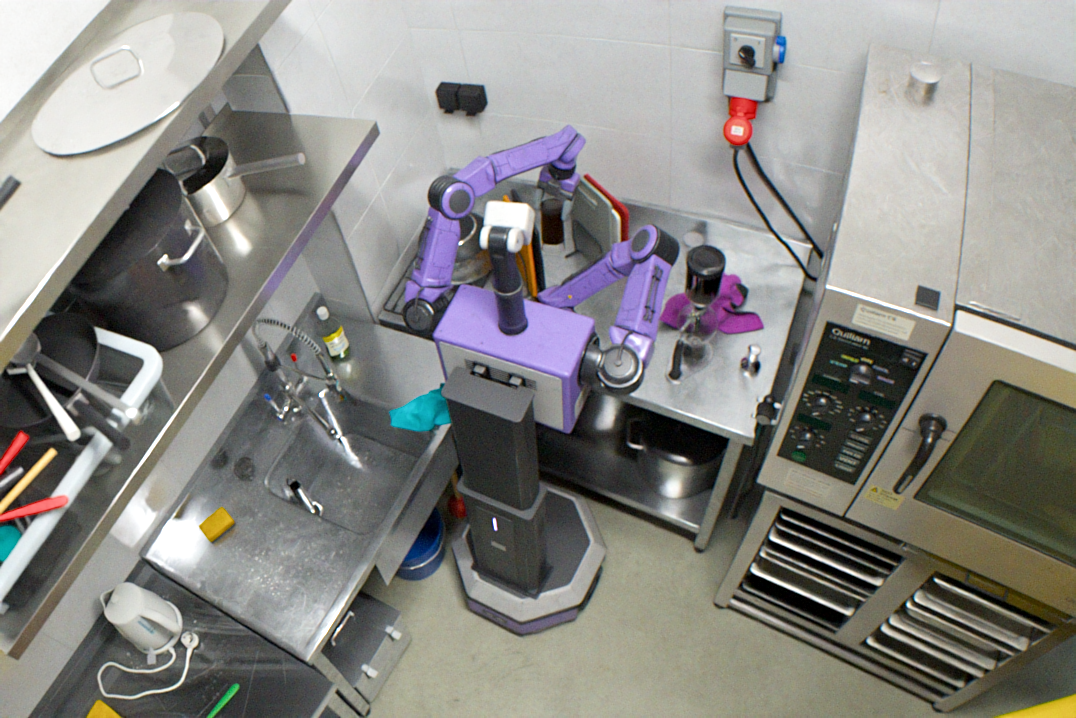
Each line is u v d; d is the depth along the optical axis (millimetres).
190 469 2305
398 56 1966
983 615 1142
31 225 1232
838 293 906
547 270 2075
